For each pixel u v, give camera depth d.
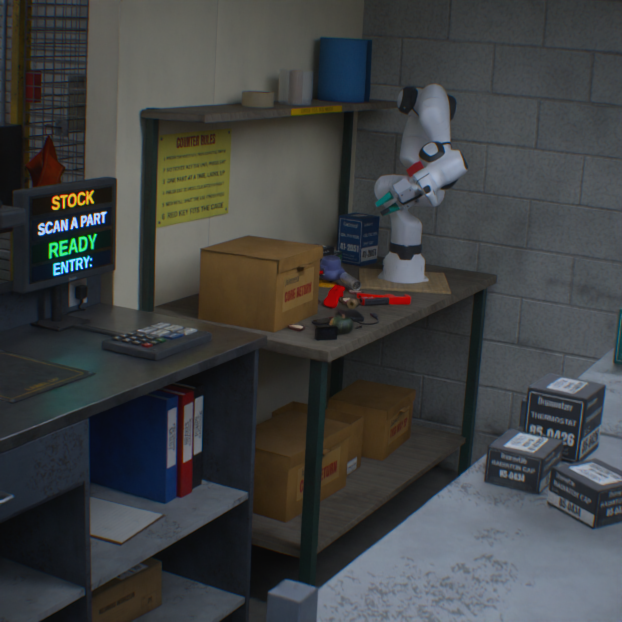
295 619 1.058
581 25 4.295
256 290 3.513
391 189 3.825
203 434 3.430
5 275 5.874
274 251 3.585
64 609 2.798
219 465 3.424
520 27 4.411
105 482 3.363
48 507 2.753
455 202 4.684
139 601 3.295
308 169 4.523
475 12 4.487
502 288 4.654
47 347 3.050
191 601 3.427
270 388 4.539
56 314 3.274
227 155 3.991
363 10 4.711
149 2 3.469
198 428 3.365
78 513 2.708
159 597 3.373
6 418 2.494
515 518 1.360
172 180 3.730
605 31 4.255
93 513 3.164
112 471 3.342
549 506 1.399
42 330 3.211
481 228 4.650
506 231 4.601
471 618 1.115
